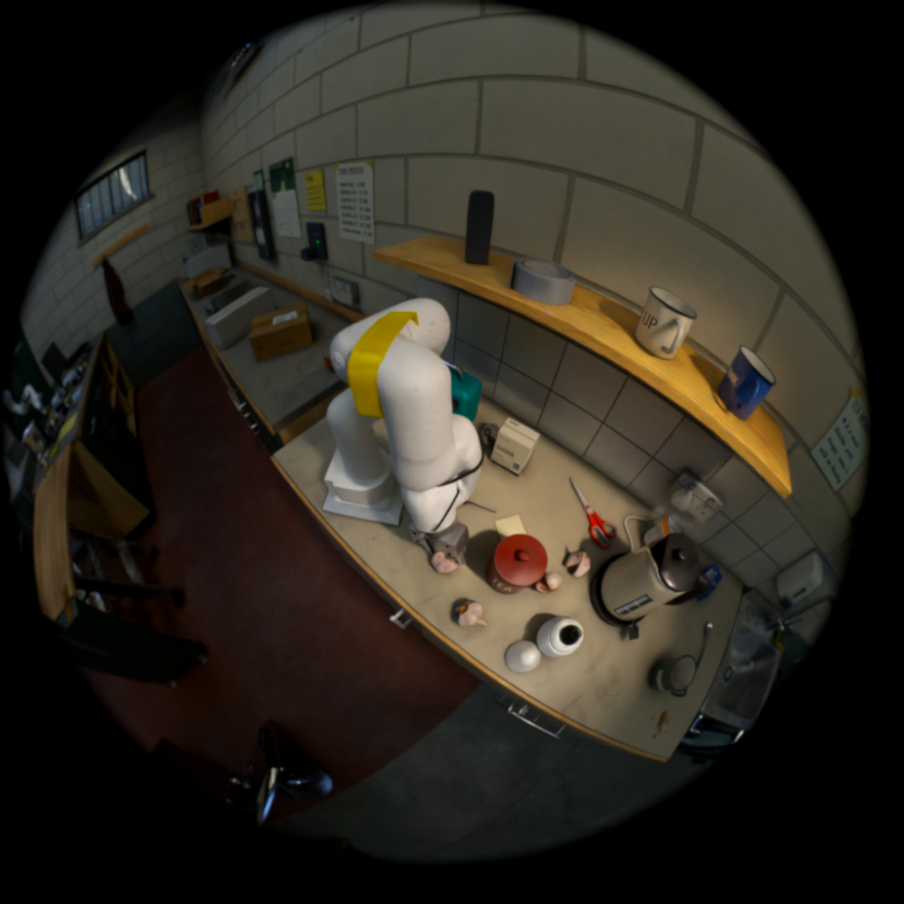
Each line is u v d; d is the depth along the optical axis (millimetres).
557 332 651
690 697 331
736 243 244
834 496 195
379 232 821
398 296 955
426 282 822
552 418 802
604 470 762
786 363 264
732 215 217
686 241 322
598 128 280
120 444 1336
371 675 1090
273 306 1270
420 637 1230
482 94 342
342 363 335
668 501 640
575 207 435
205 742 590
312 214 971
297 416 917
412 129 497
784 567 354
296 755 722
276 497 1667
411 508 457
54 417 757
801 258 135
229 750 616
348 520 679
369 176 682
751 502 429
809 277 138
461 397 736
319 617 1255
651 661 434
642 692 386
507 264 571
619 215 386
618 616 490
